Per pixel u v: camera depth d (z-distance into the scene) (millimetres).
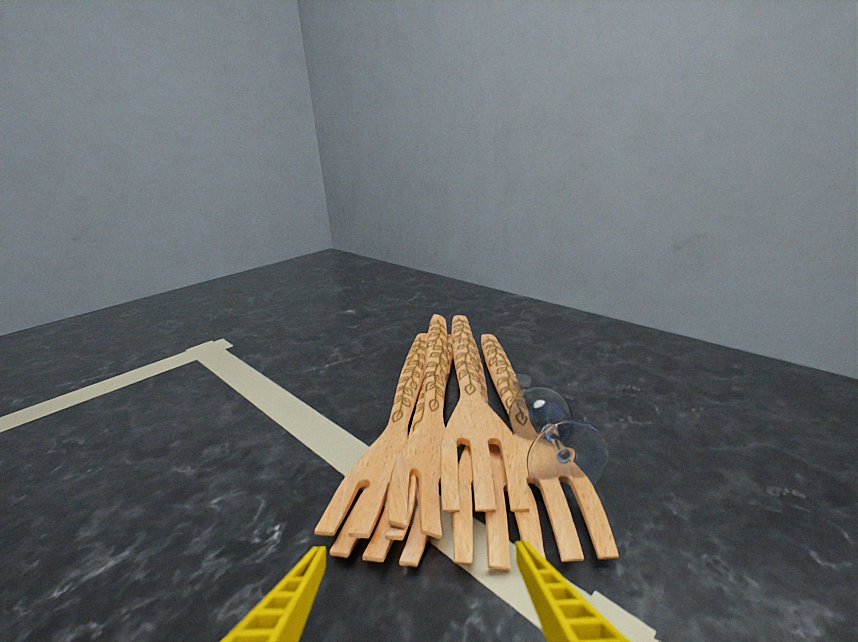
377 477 312
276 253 1056
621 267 602
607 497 304
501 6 614
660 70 499
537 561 138
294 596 117
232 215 967
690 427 366
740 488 305
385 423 393
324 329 585
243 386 463
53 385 486
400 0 742
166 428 403
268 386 460
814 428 356
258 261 1031
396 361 496
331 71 937
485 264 783
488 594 246
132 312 682
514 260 733
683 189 518
